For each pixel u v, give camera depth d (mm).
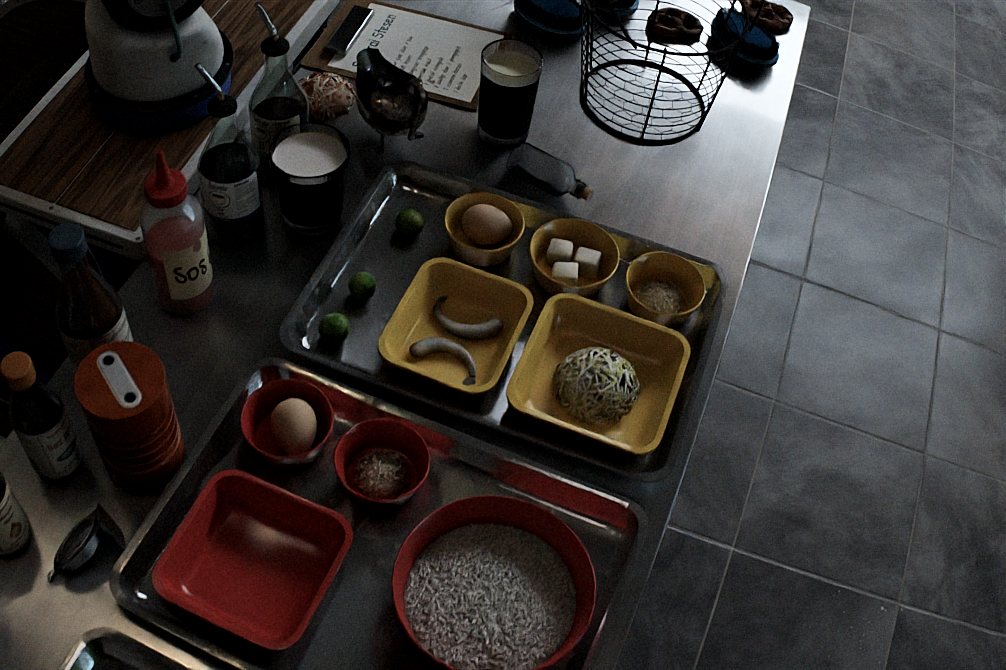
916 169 2444
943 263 2234
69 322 865
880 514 1799
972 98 2665
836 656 1609
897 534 1770
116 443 853
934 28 2883
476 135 1247
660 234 1155
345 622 842
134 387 835
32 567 853
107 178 1128
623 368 997
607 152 1239
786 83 1352
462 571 839
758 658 1611
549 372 1017
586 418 976
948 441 1909
